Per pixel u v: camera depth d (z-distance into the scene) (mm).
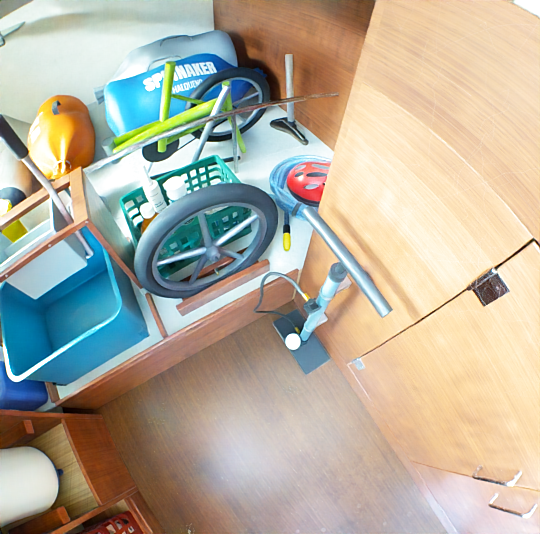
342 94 900
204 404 924
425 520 821
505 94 162
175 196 781
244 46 1176
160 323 753
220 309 800
